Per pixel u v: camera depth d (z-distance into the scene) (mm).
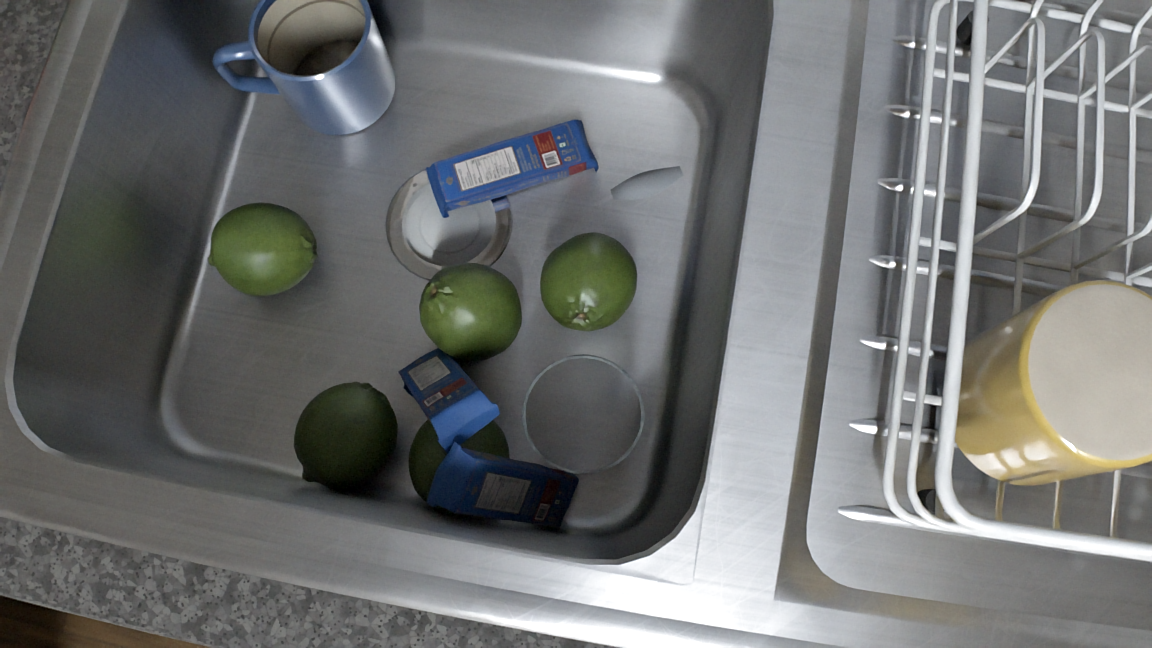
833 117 546
